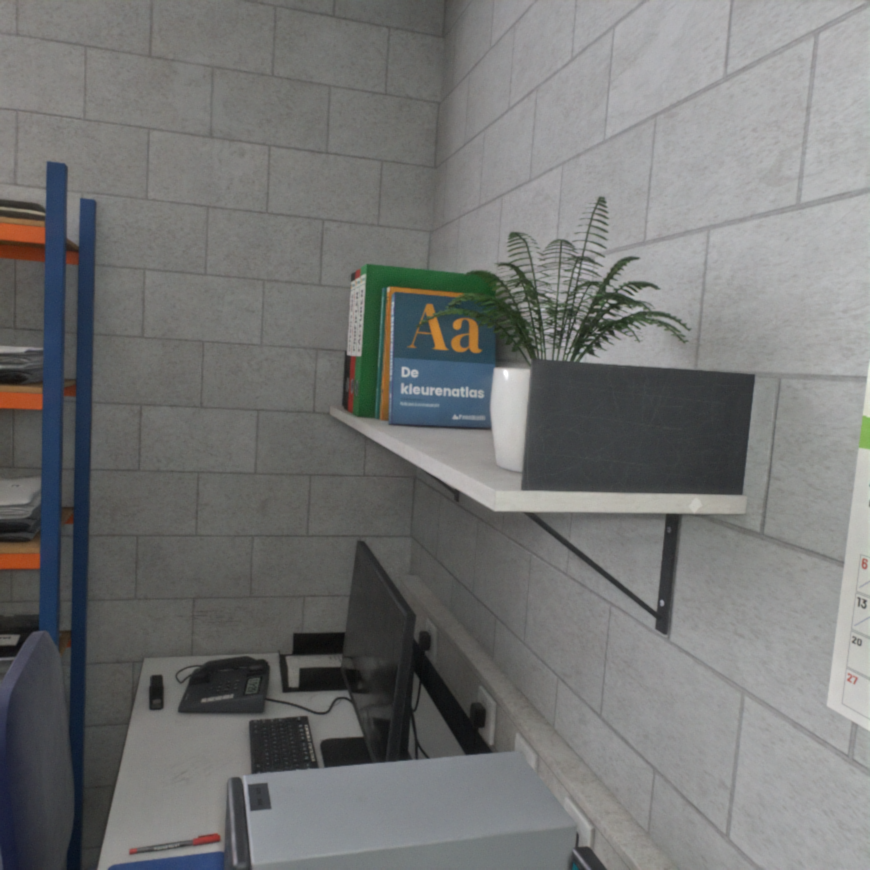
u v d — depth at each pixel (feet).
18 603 6.805
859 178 2.475
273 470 7.261
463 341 5.019
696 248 3.304
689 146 3.380
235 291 6.986
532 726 4.448
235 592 7.298
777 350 2.806
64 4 6.370
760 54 2.954
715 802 3.049
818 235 2.635
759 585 2.852
